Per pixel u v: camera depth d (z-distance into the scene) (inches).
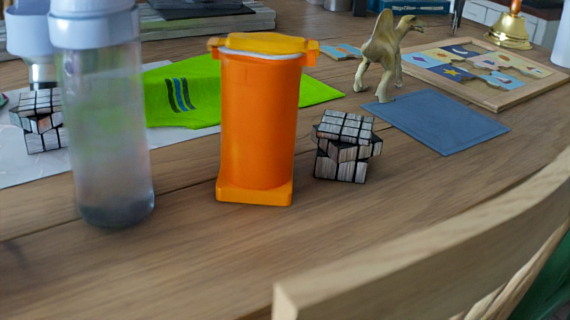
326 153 20.54
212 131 24.07
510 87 31.83
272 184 18.91
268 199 19.04
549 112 29.84
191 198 19.28
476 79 33.24
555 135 26.83
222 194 19.01
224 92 17.50
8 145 21.69
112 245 16.53
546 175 12.63
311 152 23.04
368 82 31.37
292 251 16.99
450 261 10.24
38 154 21.18
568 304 54.31
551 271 24.47
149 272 15.58
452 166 22.80
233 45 16.82
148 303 14.42
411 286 9.88
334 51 35.55
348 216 18.94
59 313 13.67
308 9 47.82
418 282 9.95
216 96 26.99
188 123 24.24
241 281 15.57
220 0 39.37
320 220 18.61
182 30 36.87
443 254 9.90
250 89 16.71
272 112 17.23
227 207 18.94
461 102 29.77
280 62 16.42
